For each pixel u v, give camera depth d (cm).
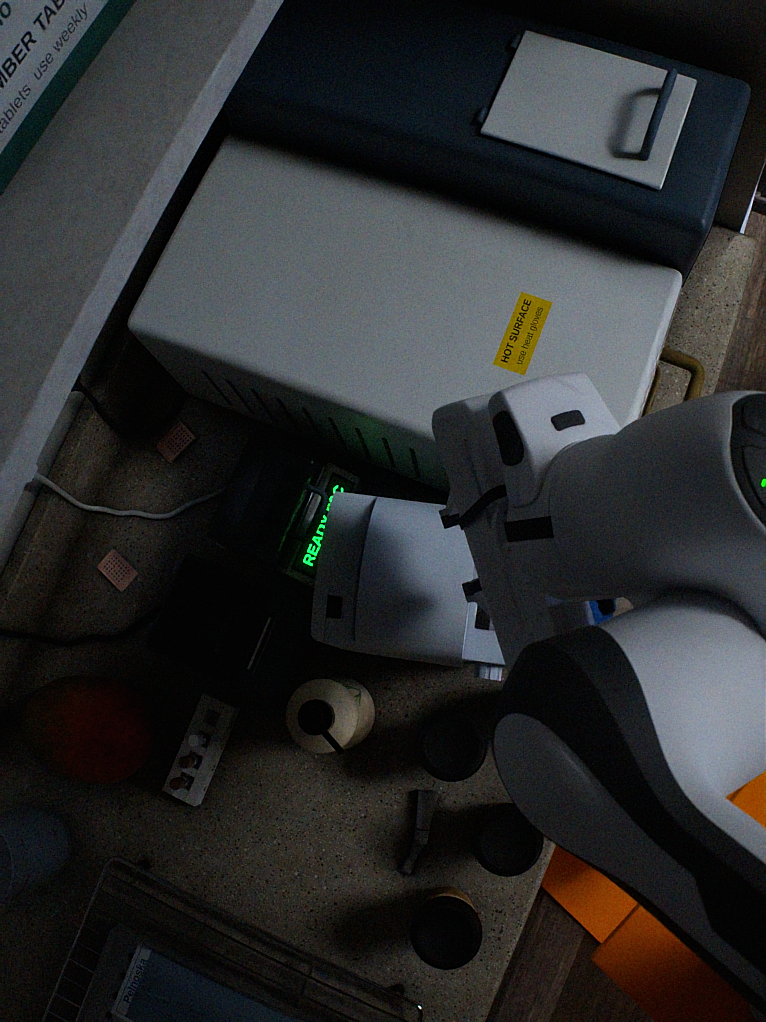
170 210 90.0
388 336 72.9
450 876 80.7
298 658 84.7
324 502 81.0
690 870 27.8
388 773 83.7
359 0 74.6
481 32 72.3
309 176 77.7
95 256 41.5
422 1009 75.2
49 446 84.5
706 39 70.4
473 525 55.0
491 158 69.2
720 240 94.1
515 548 45.9
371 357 72.6
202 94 43.5
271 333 74.1
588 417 46.3
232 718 84.9
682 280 74.7
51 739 78.3
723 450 31.9
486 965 78.2
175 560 91.3
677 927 29.4
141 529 92.5
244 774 85.0
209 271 76.3
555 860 161.8
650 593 40.4
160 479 93.7
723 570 34.0
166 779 85.7
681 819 28.3
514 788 34.3
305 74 73.0
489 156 69.2
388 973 78.9
